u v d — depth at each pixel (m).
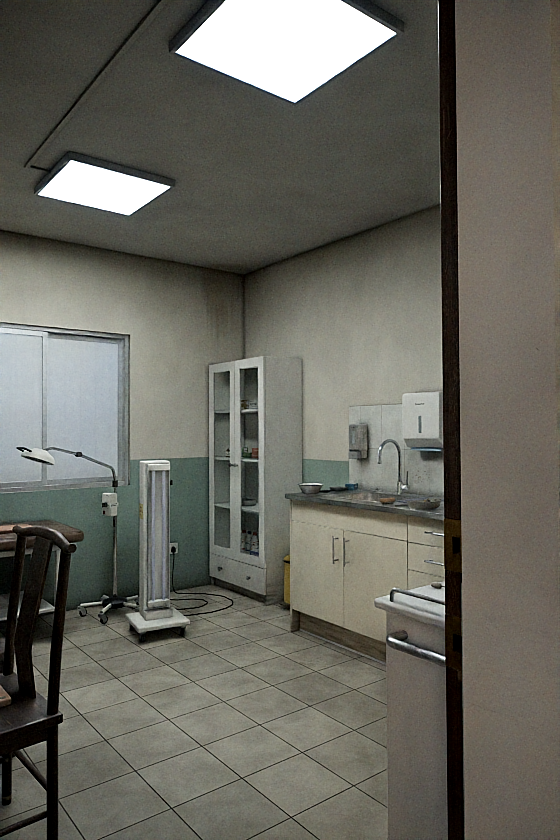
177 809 2.138
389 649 1.491
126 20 2.105
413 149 3.085
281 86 2.450
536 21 0.828
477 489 0.893
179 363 5.127
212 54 2.240
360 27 2.093
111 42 2.224
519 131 0.846
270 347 5.219
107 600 4.378
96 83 2.463
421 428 3.746
